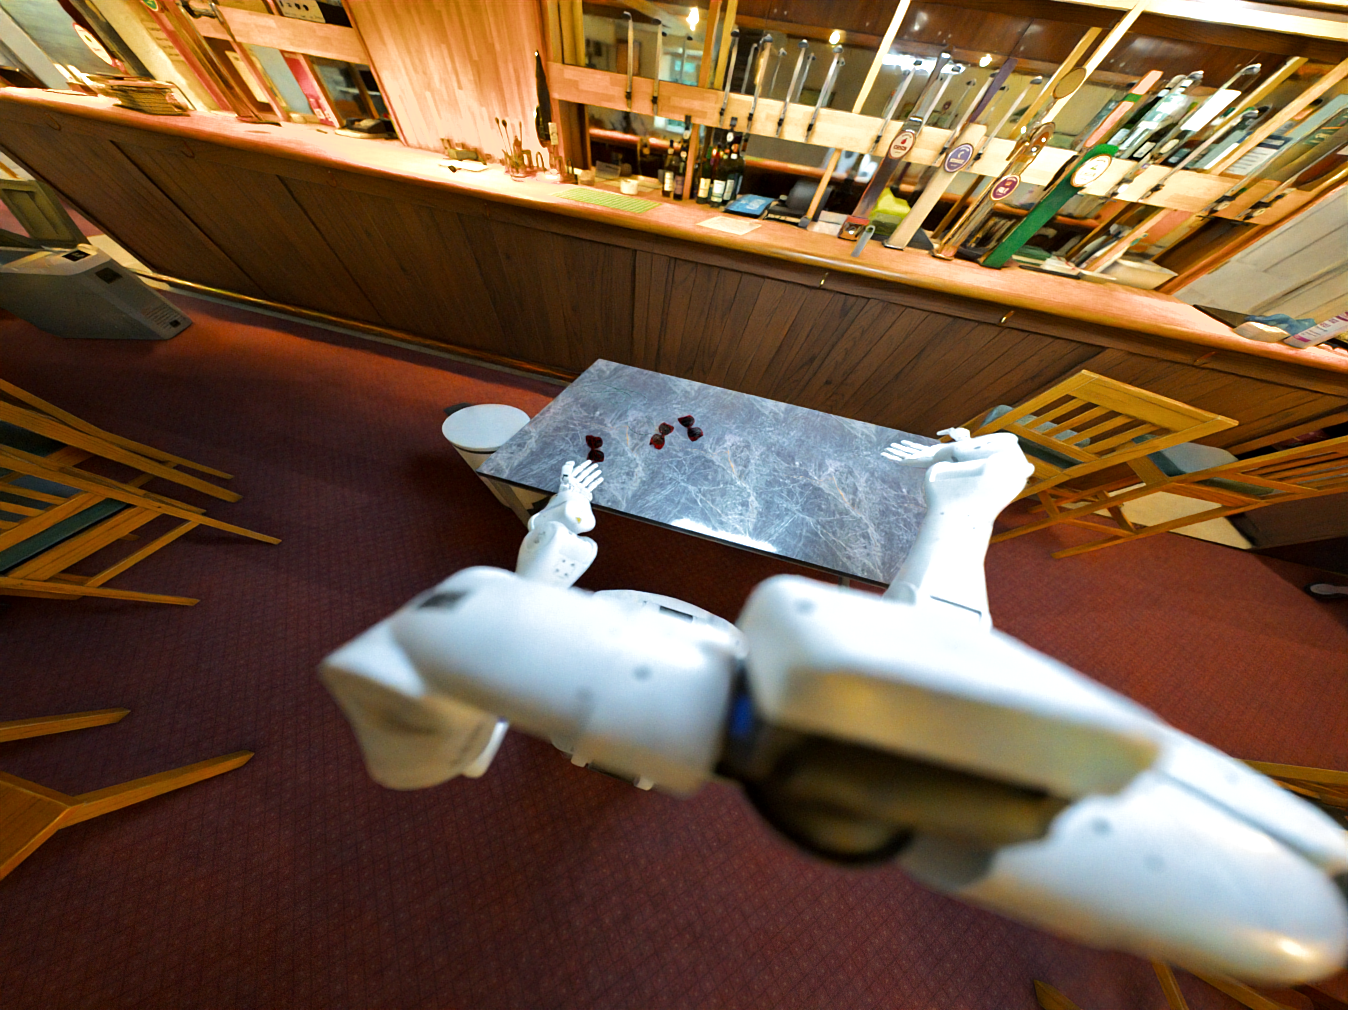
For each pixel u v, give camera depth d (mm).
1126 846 130
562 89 1945
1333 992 897
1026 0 1461
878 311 1377
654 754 138
